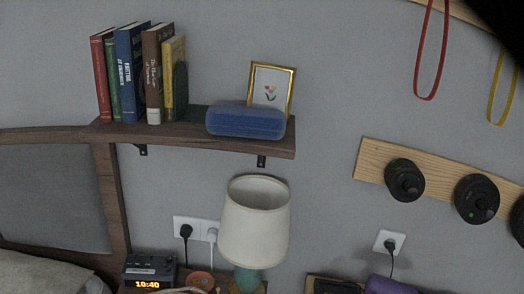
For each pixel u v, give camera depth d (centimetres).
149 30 61.1
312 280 112.5
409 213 90.6
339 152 83.9
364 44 62.1
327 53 66.3
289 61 70.1
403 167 73.4
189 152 94.2
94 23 70.6
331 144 82.9
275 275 120.9
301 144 85.1
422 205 87.5
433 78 62.0
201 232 113.2
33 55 78.6
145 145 94.6
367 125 76.4
